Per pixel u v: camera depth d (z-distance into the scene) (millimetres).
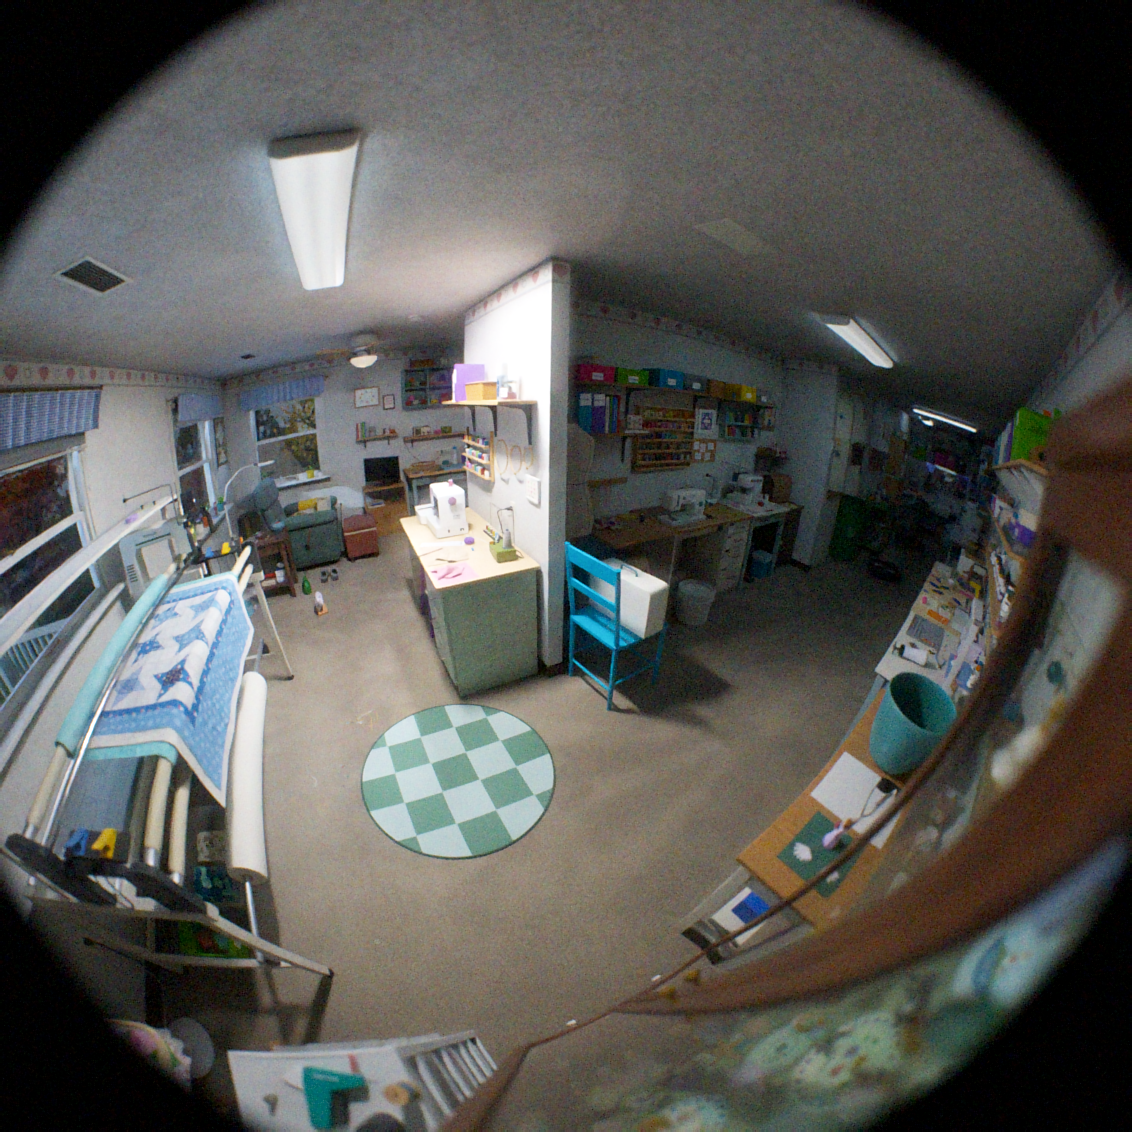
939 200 229
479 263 1494
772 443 3840
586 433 2238
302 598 3178
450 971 785
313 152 318
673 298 2047
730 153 460
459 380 2228
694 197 744
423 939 899
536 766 1783
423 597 2927
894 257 619
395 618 2976
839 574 3848
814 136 275
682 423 3056
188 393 2141
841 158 304
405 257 1267
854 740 931
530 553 2278
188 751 609
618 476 2936
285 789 1412
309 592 3247
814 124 237
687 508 3050
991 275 326
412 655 2563
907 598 3273
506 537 2150
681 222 948
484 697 2236
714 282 1579
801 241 828
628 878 1217
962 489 4777
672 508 2849
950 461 4785
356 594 3300
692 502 2946
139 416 1330
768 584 3615
